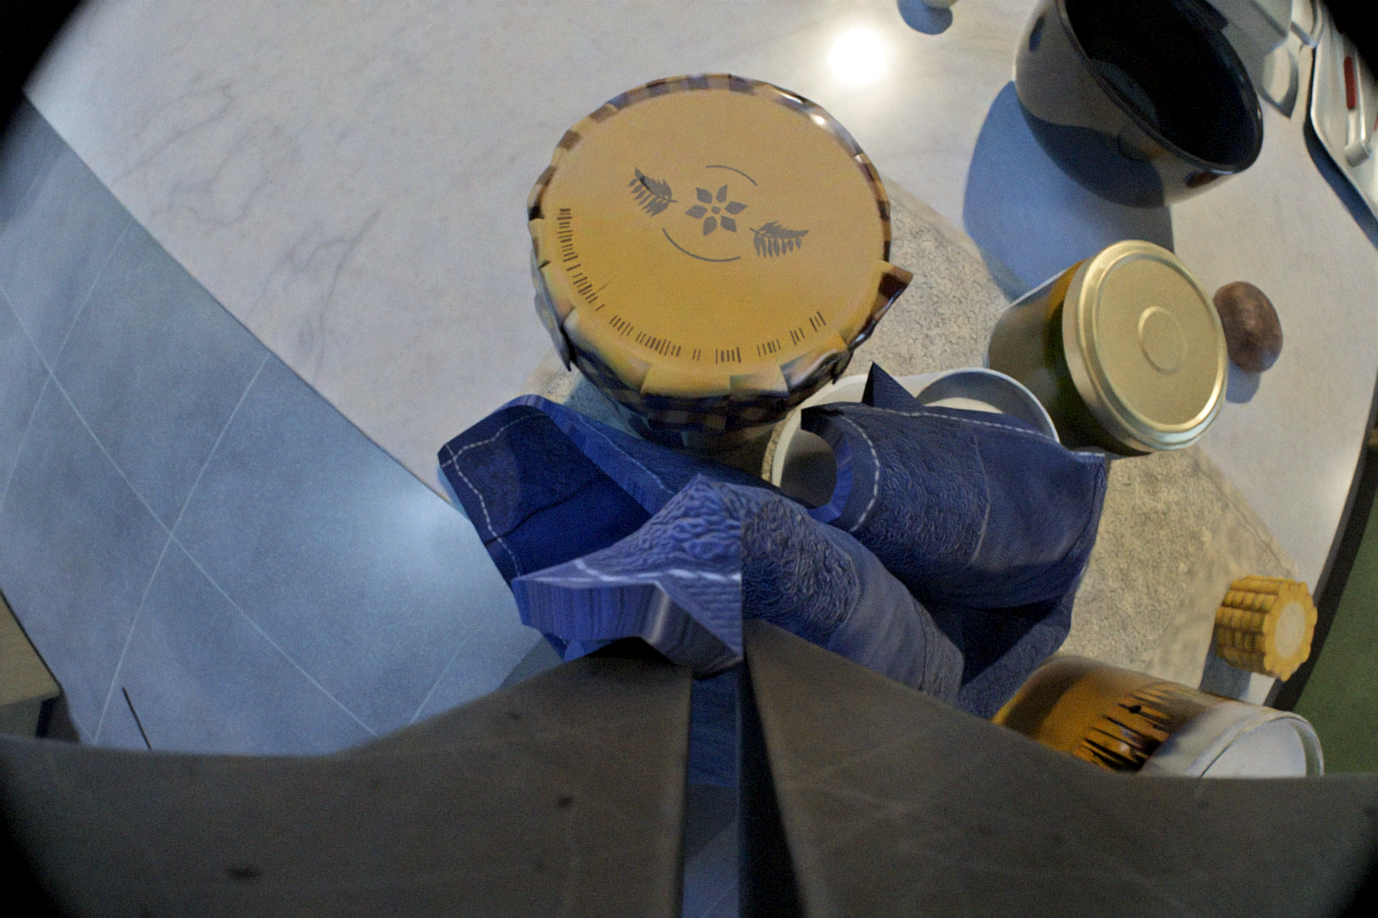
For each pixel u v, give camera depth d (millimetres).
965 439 152
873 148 263
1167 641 254
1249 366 250
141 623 1029
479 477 247
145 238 1062
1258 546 258
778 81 264
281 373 1062
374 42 260
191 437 1050
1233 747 128
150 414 1048
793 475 234
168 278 1061
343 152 257
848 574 99
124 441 1044
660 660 52
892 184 258
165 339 1056
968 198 264
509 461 246
